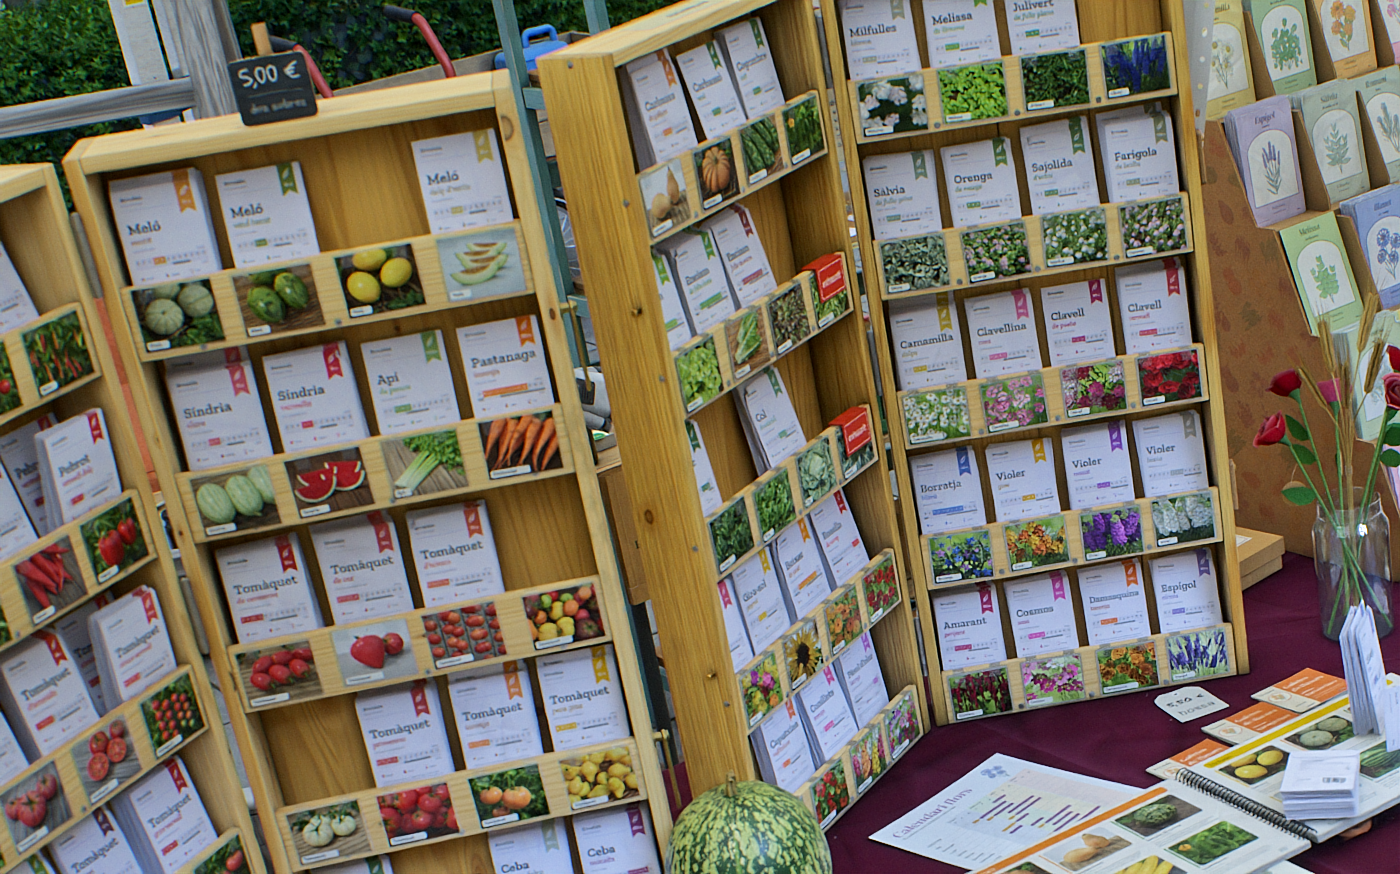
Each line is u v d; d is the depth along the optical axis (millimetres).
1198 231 2535
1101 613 2748
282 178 2052
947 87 2442
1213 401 2615
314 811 2224
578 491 2220
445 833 2259
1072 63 2448
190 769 2189
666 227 2193
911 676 2690
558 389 2115
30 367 1943
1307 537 3029
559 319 2092
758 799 2230
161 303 2018
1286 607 2910
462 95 2001
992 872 2364
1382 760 2467
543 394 2148
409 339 2130
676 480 2260
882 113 2445
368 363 2127
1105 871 2337
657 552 2308
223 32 2584
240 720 2175
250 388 2104
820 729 2581
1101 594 2744
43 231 1971
